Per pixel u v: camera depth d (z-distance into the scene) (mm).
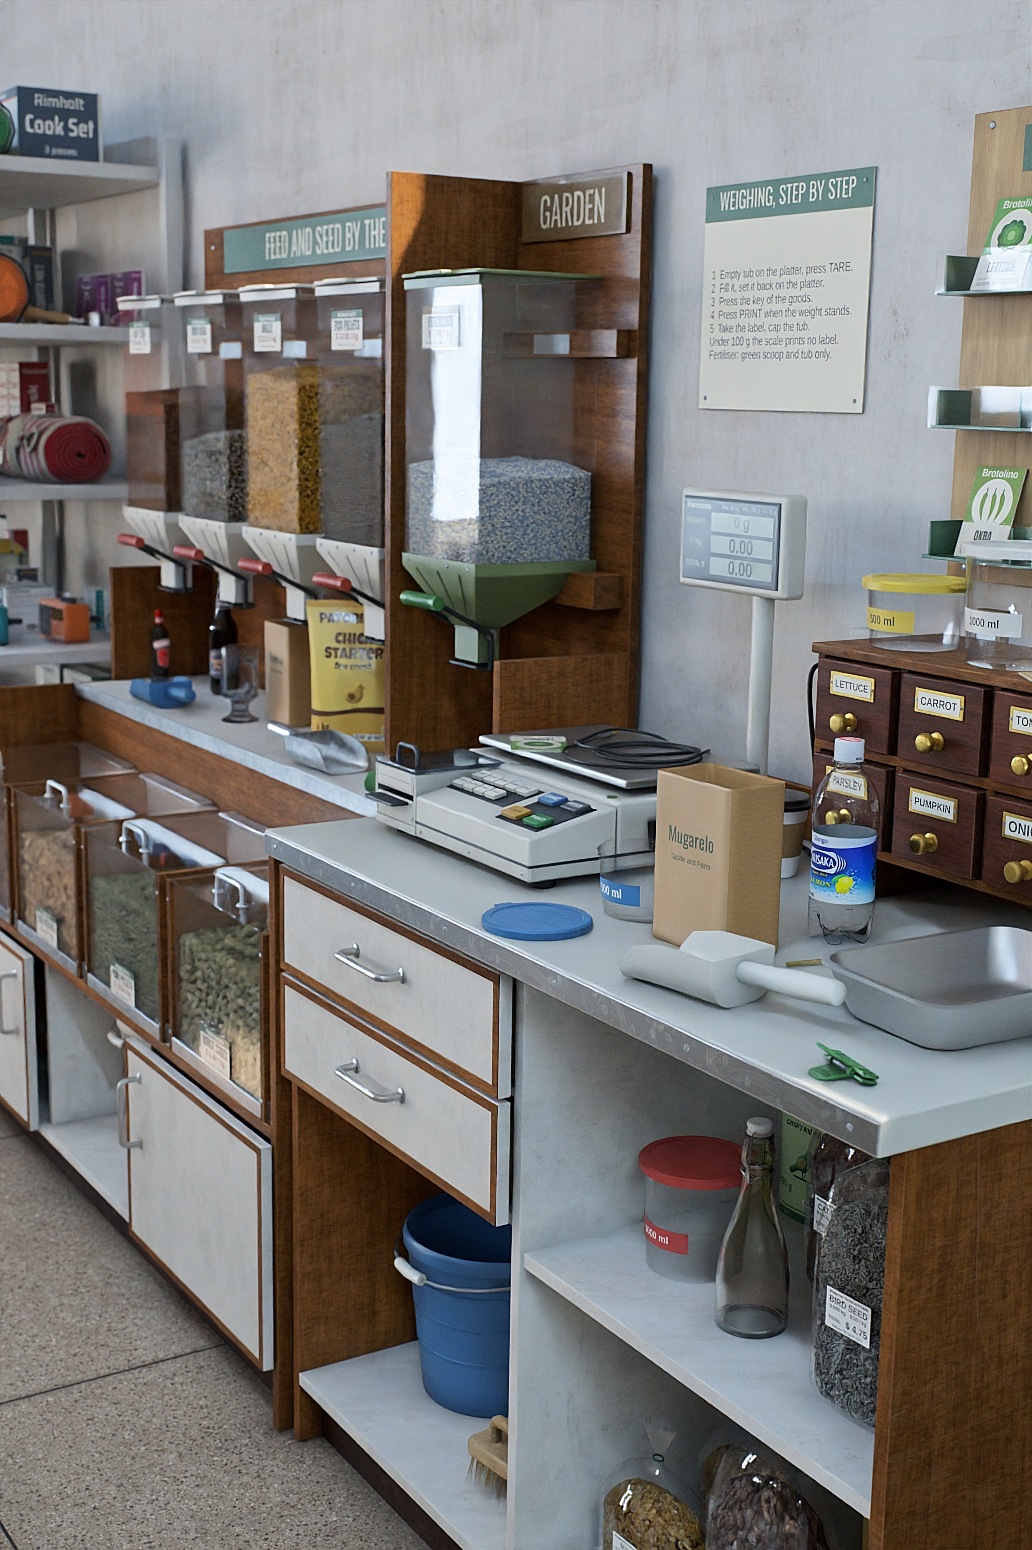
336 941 2442
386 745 3045
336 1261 2715
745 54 2552
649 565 2840
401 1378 2704
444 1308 2573
